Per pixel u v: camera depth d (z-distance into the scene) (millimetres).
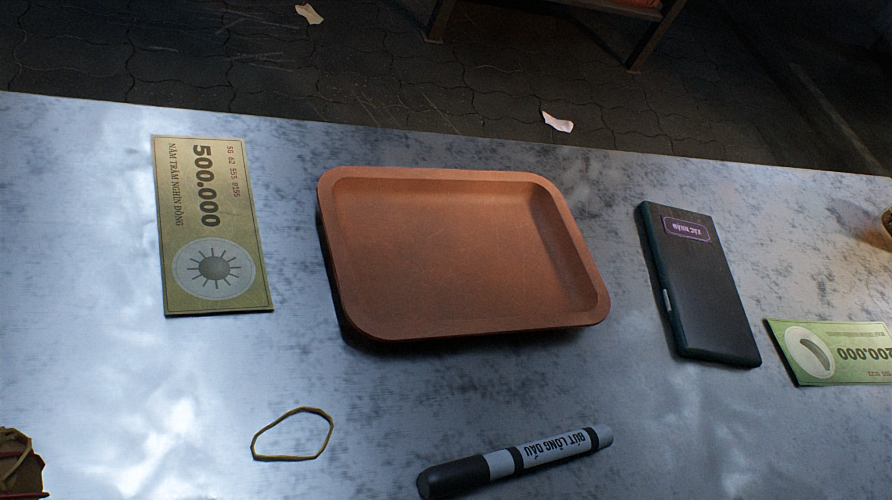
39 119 477
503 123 1996
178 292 433
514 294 525
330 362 442
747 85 2662
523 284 535
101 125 492
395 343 467
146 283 431
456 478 404
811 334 621
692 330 557
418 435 432
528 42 2306
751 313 611
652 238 614
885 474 549
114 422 376
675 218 636
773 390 563
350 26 2023
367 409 431
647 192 665
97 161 472
